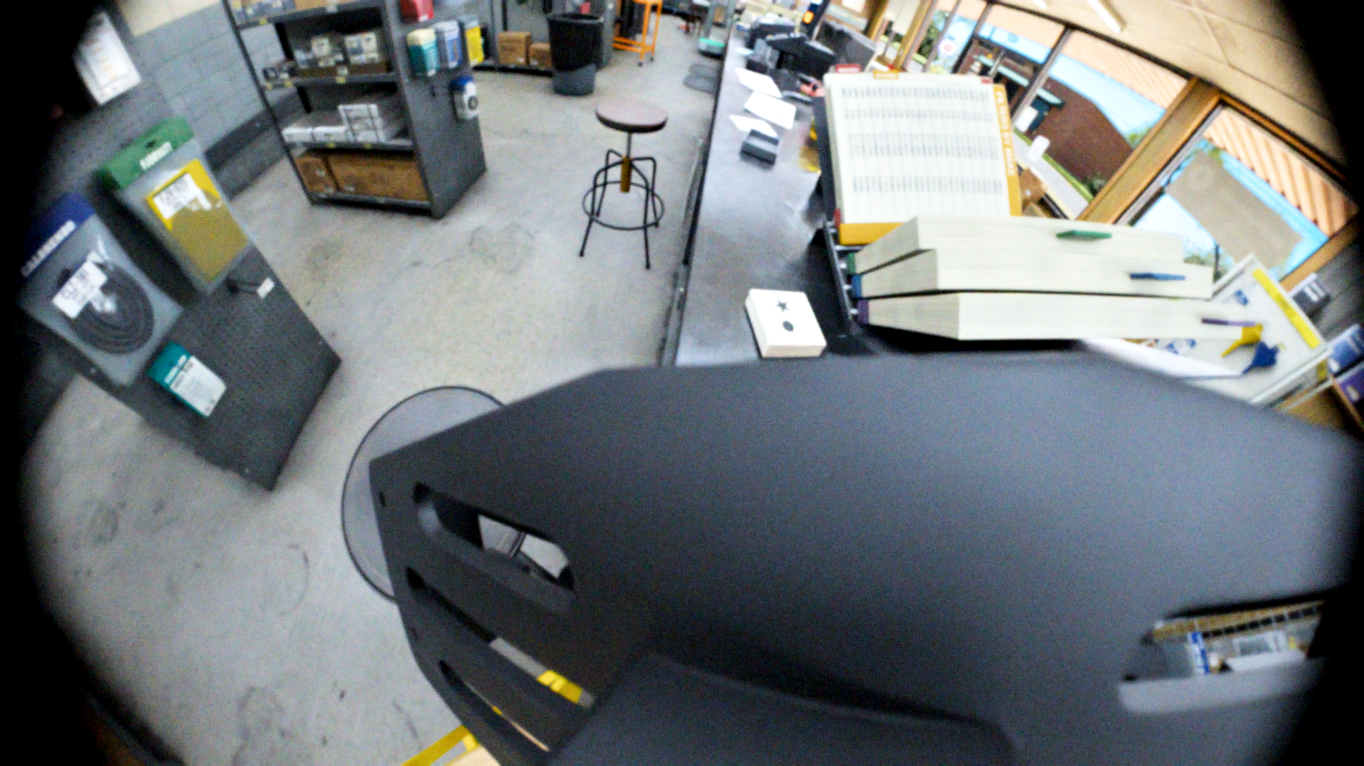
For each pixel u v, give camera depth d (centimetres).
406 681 77.7
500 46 295.5
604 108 134.9
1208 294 13.2
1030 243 19.6
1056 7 206.0
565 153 238.1
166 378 44.5
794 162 71.0
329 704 65.4
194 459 79.2
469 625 5.3
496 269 166.8
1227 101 87.9
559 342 153.2
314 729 59.7
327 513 93.2
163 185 33.1
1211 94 96.7
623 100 143.8
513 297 160.2
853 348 40.5
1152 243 16.2
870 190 42.9
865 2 674.9
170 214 36.5
